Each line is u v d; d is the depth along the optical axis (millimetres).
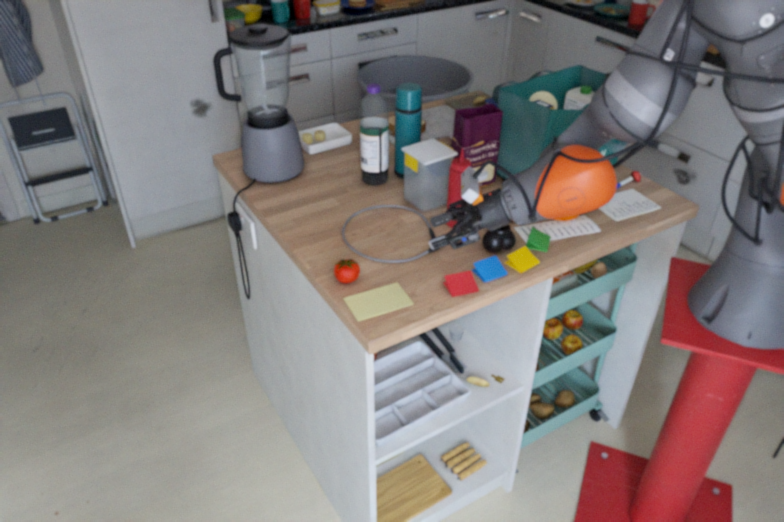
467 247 1517
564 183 1167
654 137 1110
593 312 2060
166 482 2045
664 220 1617
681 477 1701
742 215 1319
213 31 2765
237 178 1784
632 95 1064
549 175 1183
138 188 2951
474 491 1914
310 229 1578
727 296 1356
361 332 1279
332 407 1634
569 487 2034
